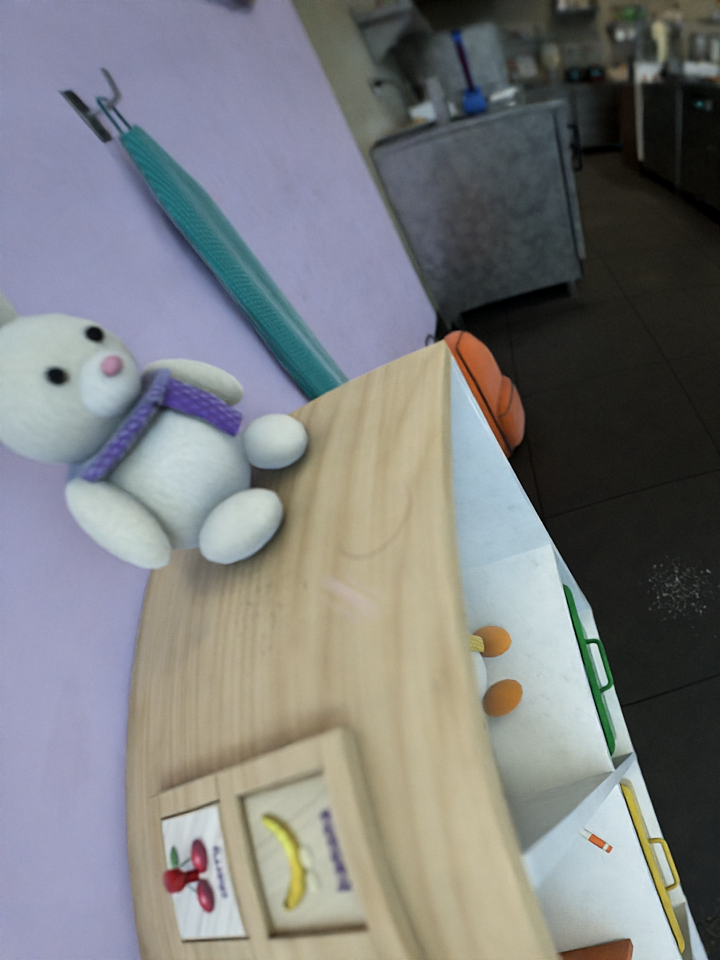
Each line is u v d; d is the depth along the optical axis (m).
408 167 0.769
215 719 0.153
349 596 0.180
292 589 0.182
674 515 1.108
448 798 0.145
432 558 0.186
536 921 0.132
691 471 1.163
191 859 0.111
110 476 0.099
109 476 0.098
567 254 1.340
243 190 0.265
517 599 0.573
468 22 1.534
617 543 1.080
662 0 1.699
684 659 0.965
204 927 0.097
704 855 0.797
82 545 0.135
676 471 1.164
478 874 0.134
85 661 0.127
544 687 0.527
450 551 0.194
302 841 0.128
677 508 1.117
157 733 0.146
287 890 0.117
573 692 0.524
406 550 0.188
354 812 0.131
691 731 0.903
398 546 0.190
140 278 0.157
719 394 1.287
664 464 1.174
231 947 0.096
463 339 0.848
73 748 0.104
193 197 0.168
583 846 0.450
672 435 1.217
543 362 1.379
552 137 0.848
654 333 1.431
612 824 0.461
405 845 0.137
